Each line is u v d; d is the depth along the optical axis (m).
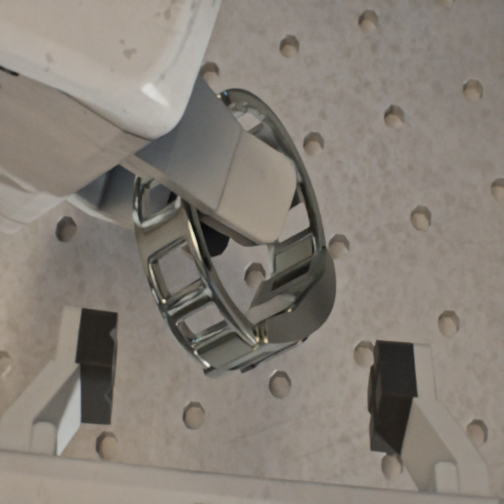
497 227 0.685
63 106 0.233
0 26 0.205
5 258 0.681
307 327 0.323
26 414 0.283
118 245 0.683
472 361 0.665
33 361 0.666
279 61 0.711
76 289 0.676
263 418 0.658
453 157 0.695
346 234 0.684
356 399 0.660
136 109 0.215
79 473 0.265
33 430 0.280
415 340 0.668
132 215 0.339
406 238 0.683
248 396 0.661
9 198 0.333
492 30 0.715
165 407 0.659
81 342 0.300
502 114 0.702
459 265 0.679
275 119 0.348
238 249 0.682
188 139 0.281
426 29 0.716
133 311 0.673
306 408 0.659
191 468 0.651
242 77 0.708
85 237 0.684
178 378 0.663
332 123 0.701
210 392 0.661
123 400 0.660
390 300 0.674
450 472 0.286
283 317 0.317
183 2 0.215
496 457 0.652
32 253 0.682
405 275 0.678
